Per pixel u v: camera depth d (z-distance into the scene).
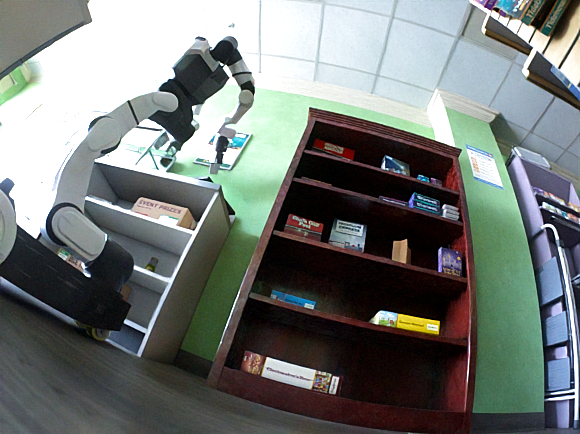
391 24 1.896
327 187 1.457
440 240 1.556
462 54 1.894
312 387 0.923
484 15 1.540
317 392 0.914
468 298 1.147
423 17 1.754
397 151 1.834
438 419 0.833
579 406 0.699
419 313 1.440
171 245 1.424
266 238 1.248
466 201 1.485
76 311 0.569
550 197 1.637
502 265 1.329
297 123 2.327
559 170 2.349
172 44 2.475
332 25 2.046
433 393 1.174
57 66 2.863
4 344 0.185
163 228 1.260
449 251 1.336
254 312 1.326
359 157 1.980
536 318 1.145
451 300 1.351
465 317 1.156
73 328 0.650
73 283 0.566
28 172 1.326
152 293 1.380
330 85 2.571
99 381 0.296
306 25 2.099
